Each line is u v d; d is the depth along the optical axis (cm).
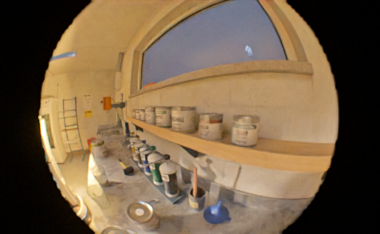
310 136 13.3
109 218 14.3
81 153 160.5
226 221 21.6
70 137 133.3
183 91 49.2
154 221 18.7
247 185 29.8
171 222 23.1
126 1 36.6
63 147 99.5
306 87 13.7
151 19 73.7
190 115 34.8
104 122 233.7
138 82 121.9
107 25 62.5
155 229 17.6
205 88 40.5
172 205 33.4
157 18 64.3
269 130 25.0
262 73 24.5
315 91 10.8
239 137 21.5
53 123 63.4
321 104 9.2
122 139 118.2
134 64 115.6
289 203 11.9
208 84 39.3
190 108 34.5
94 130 206.5
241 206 27.9
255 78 26.5
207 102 40.6
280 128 22.2
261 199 22.9
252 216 19.6
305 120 15.2
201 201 28.8
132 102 110.5
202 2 40.9
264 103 25.6
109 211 18.4
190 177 50.3
